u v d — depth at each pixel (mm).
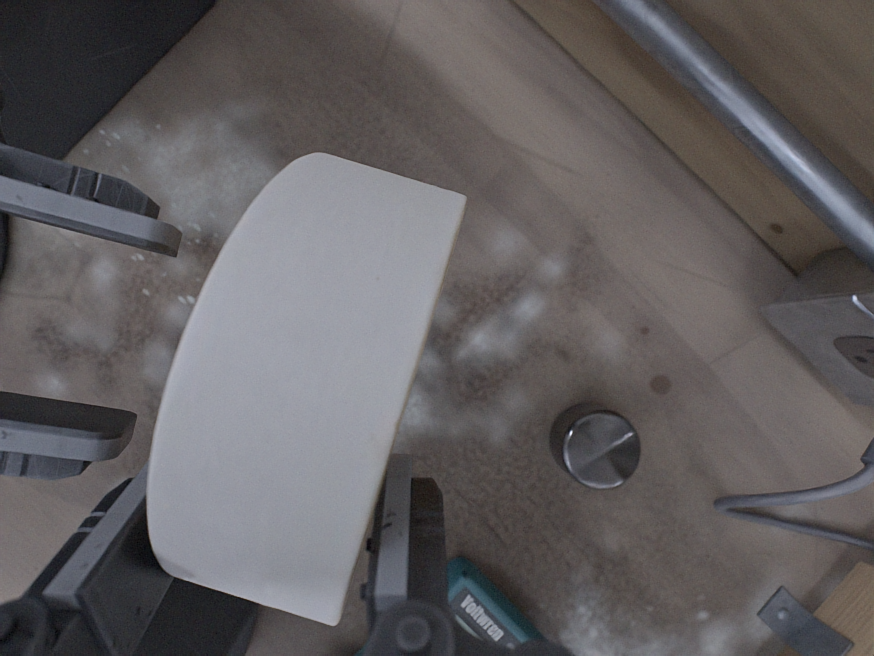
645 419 287
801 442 289
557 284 288
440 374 284
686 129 270
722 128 251
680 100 257
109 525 85
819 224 252
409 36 290
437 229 87
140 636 87
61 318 279
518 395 285
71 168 99
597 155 291
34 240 280
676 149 288
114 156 283
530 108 291
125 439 111
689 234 291
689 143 277
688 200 292
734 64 218
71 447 100
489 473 283
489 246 288
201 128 285
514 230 288
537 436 285
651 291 289
